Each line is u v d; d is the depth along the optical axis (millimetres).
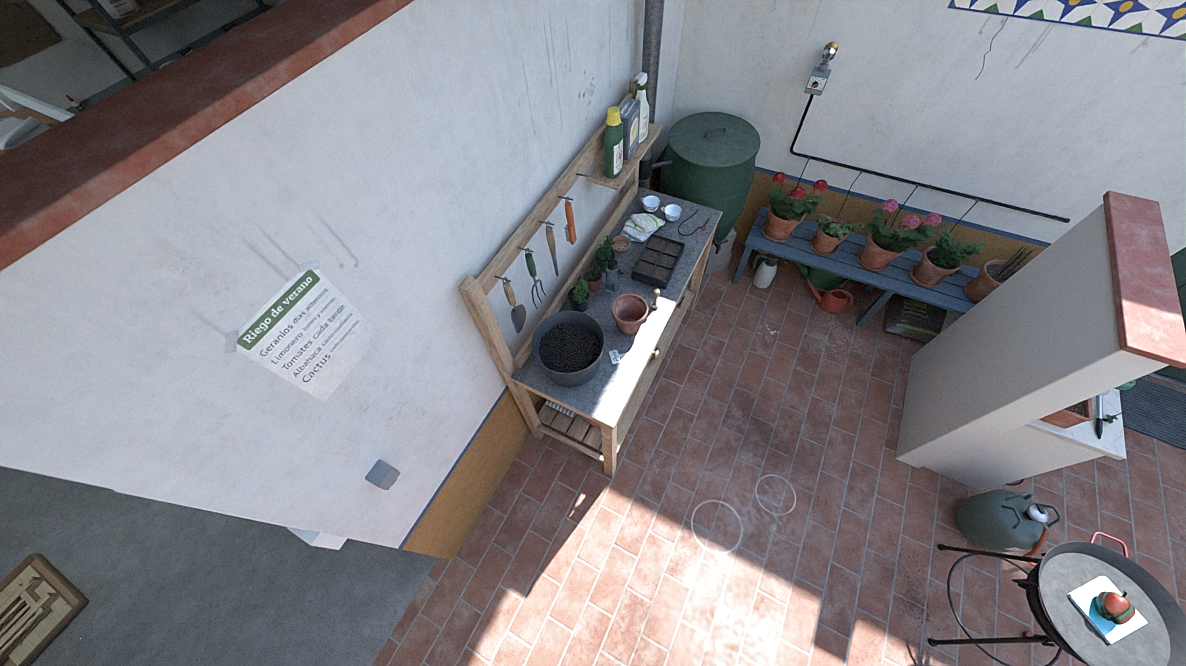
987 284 2214
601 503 2268
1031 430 1719
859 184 2424
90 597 2159
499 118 1204
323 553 2210
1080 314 1480
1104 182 1912
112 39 2892
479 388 1713
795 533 2146
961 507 2081
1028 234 2220
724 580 2056
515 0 1088
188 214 647
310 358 940
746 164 2231
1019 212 2161
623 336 1809
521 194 1453
